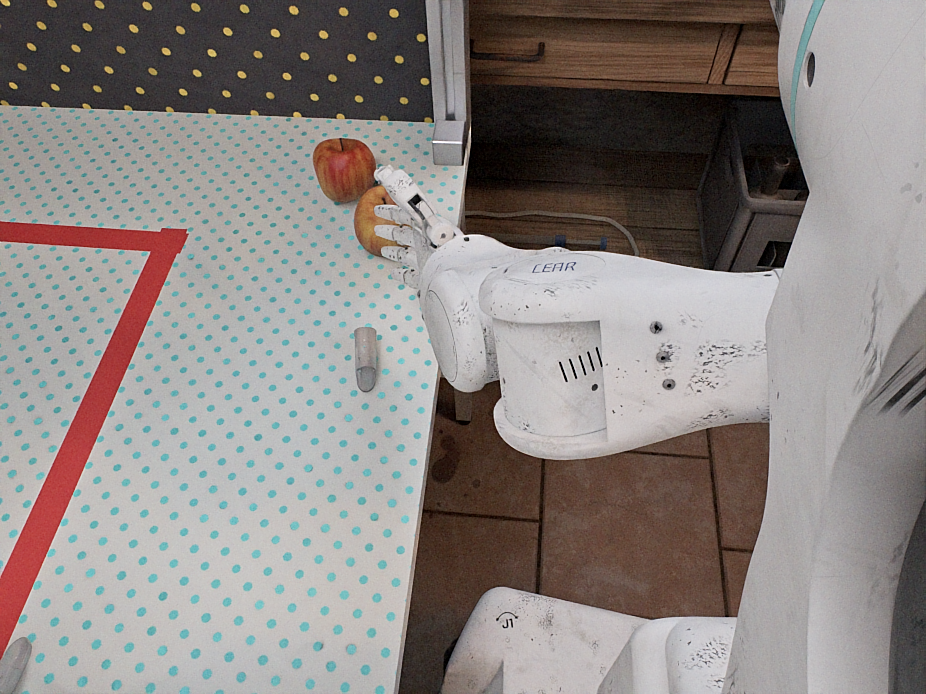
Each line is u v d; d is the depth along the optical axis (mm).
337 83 847
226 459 623
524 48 954
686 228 1576
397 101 861
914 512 103
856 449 96
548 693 831
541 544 1319
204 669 525
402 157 846
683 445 1426
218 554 575
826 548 108
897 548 106
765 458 1405
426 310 455
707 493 1366
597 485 1380
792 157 1751
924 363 80
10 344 700
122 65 853
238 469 617
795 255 112
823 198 99
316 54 817
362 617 544
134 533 586
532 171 1692
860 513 104
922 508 93
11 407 658
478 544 1318
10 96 908
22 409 657
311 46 809
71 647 536
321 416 646
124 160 854
